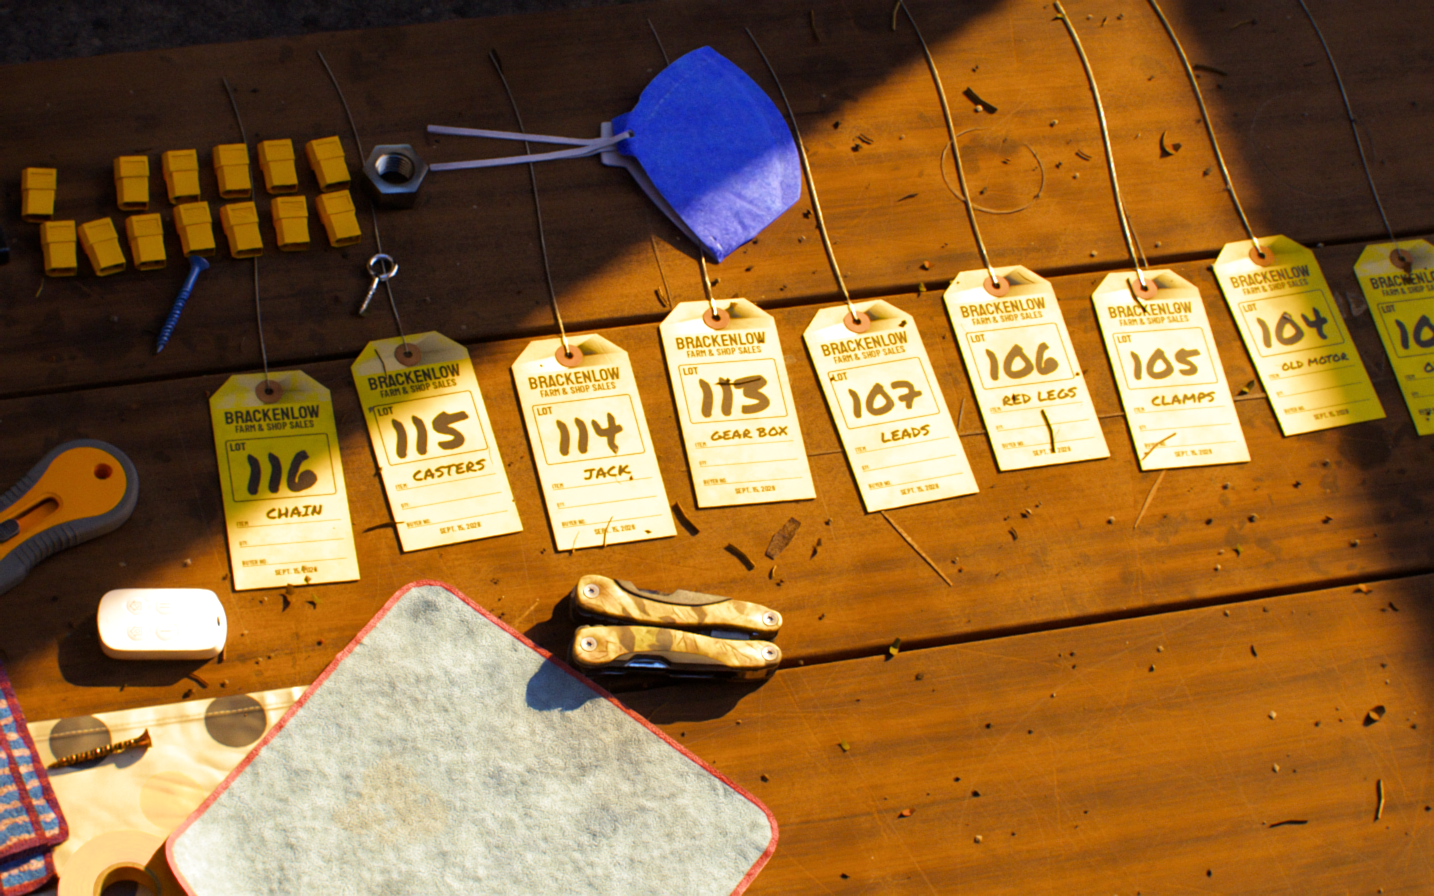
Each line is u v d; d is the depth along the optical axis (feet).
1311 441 5.999
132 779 5.305
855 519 5.766
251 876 5.246
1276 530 5.891
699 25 6.252
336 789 5.346
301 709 5.407
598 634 5.508
